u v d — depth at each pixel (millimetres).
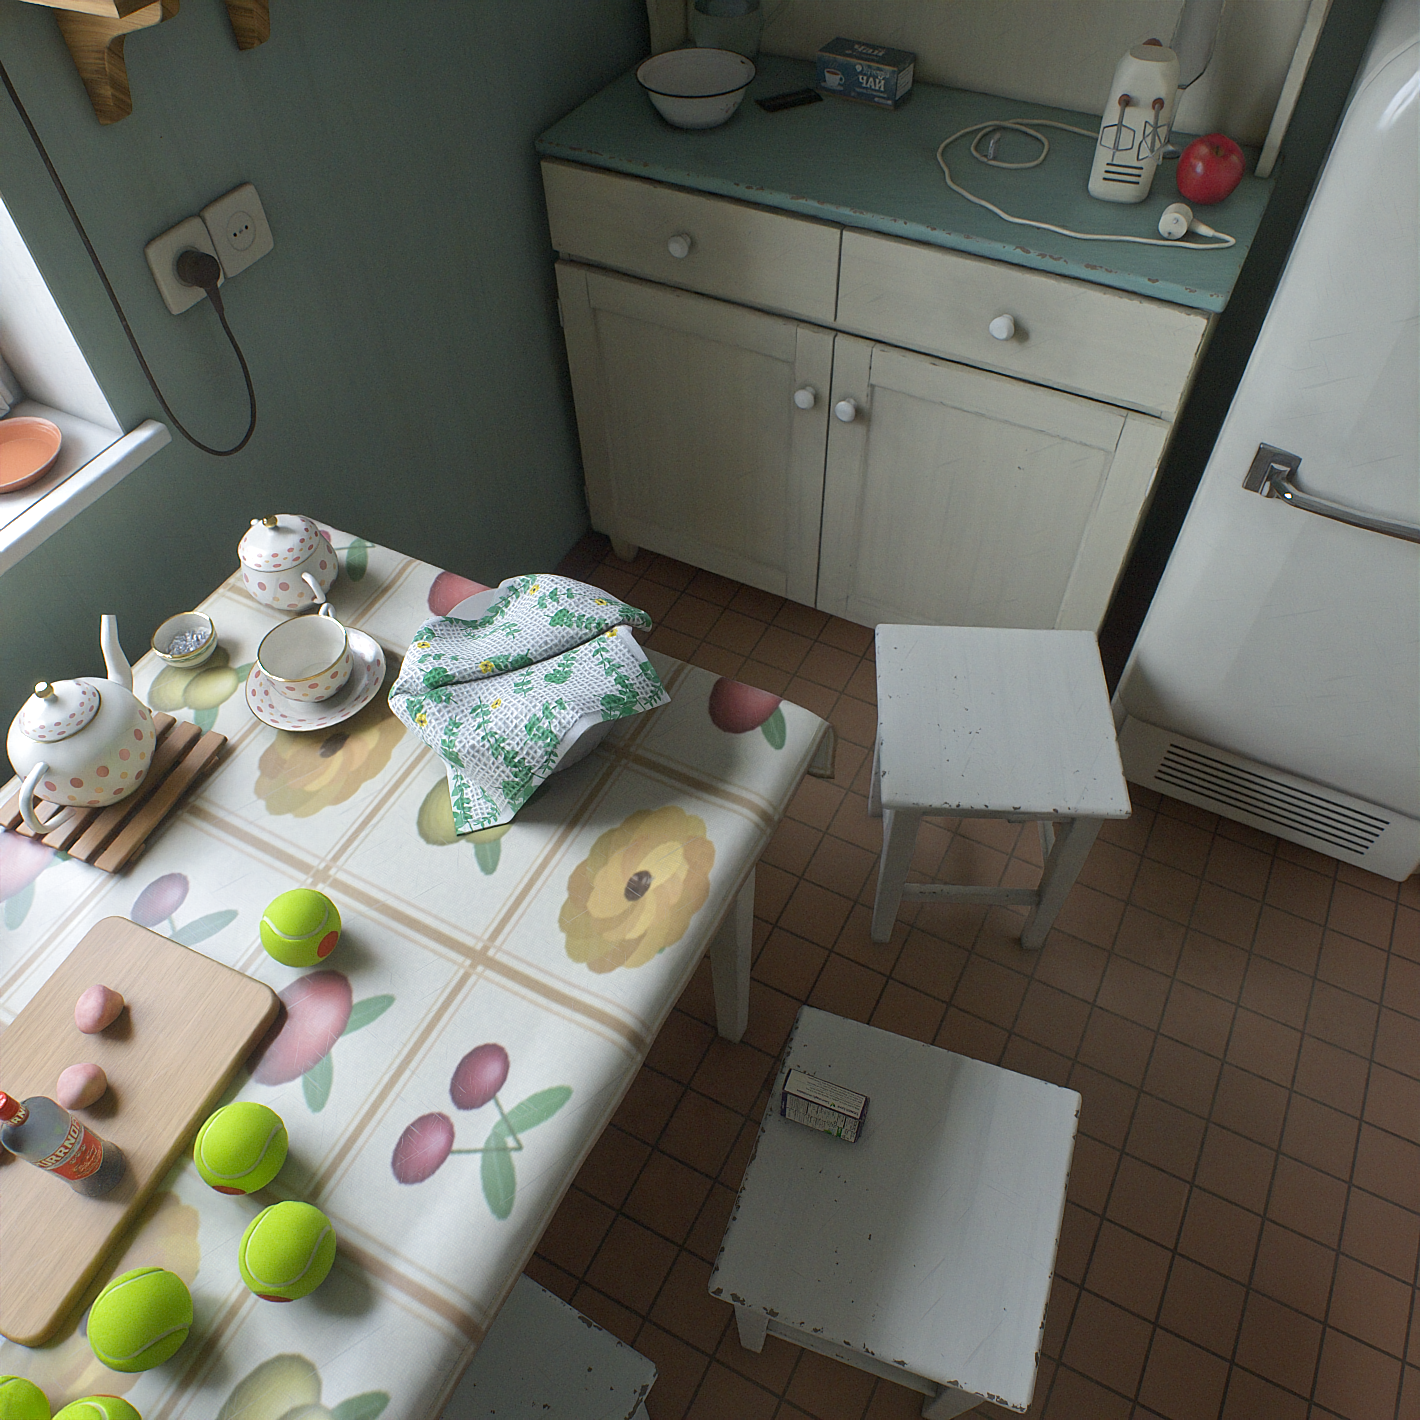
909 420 1696
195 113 1170
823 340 1657
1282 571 1405
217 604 1238
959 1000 1714
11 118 1003
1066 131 1627
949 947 1771
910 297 1537
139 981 934
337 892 1003
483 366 1798
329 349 1476
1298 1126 1578
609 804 1056
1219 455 1372
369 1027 922
